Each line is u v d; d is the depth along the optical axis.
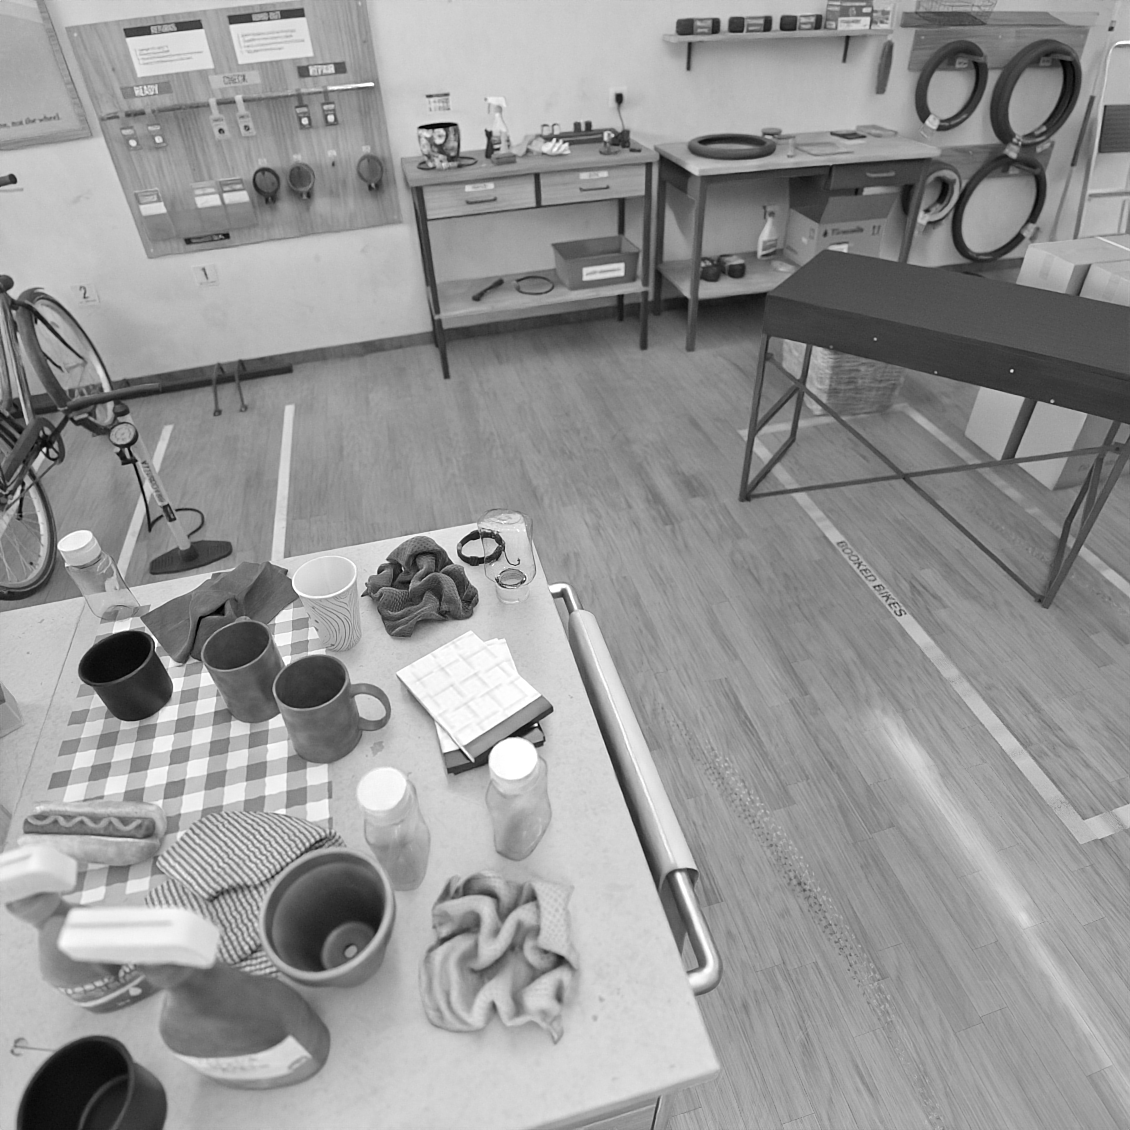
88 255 3.114
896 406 3.106
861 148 3.229
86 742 0.852
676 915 0.951
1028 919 1.475
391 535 2.561
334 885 0.653
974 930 1.467
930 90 3.550
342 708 0.786
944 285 2.154
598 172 3.033
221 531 2.622
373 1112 0.564
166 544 2.578
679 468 2.806
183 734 0.858
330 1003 0.628
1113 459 2.578
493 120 3.189
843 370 2.902
